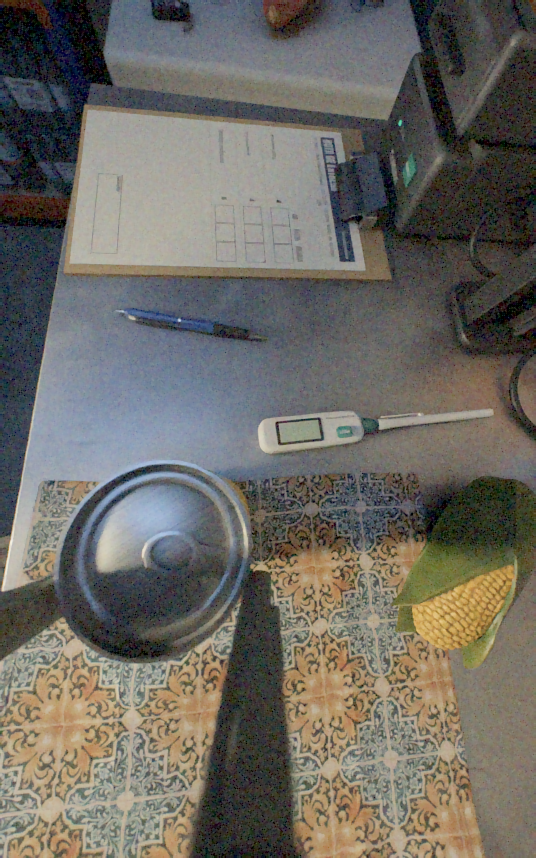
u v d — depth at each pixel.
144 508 0.108
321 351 0.254
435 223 0.282
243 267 0.263
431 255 0.299
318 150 0.313
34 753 0.165
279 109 0.328
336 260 0.277
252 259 0.266
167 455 0.216
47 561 0.189
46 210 1.170
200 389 0.232
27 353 1.117
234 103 0.321
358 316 0.269
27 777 0.162
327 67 0.437
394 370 0.258
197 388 0.232
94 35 1.013
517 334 0.267
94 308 0.239
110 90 0.304
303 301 0.266
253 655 0.065
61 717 0.170
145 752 0.170
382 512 0.224
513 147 0.224
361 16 0.483
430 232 0.292
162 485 0.111
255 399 0.236
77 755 0.167
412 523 0.224
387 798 0.178
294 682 0.187
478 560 0.170
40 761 0.164
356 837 0.172
